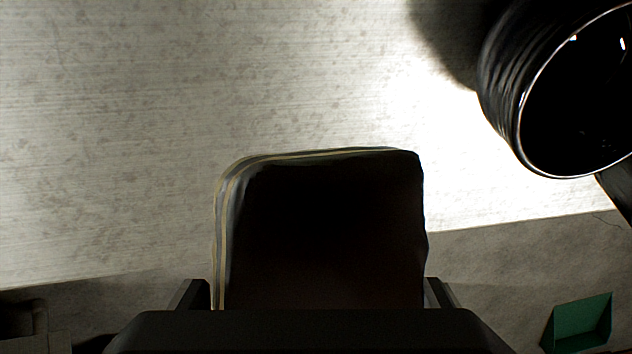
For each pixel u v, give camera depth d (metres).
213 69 0.396
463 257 2.127
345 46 0.414
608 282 2.488
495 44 0.402
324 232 0.240
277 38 0.397
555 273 2.343
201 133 0.420
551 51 0.369
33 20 0.347
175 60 0.385
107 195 0.427
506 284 2.292
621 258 2.416
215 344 0.181
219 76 0.400
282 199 0.239
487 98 0.417
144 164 0.421
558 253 2.275
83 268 0.457
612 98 0.462
